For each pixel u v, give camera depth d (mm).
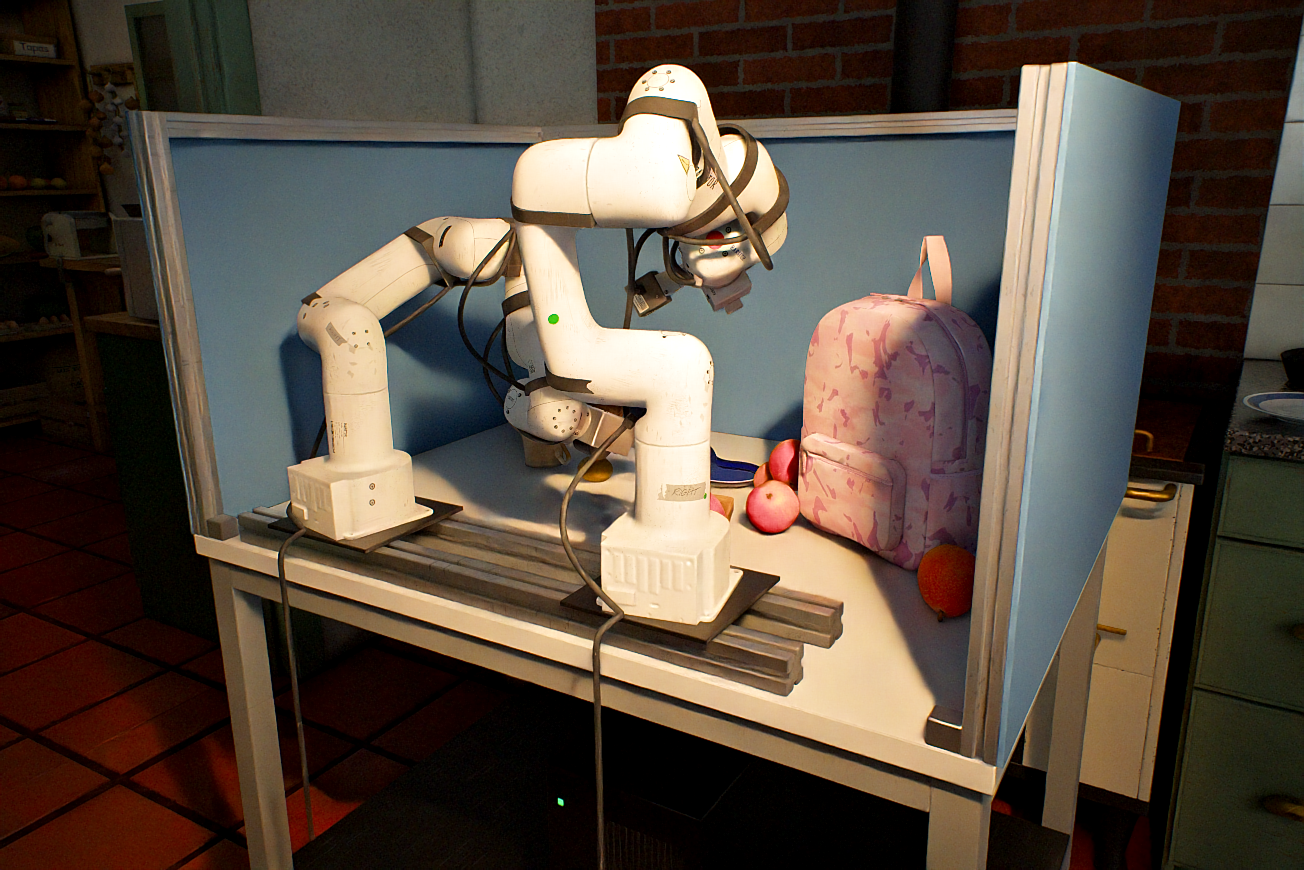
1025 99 707
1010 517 785
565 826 1391
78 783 2207
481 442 1821
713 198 1004
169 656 2754
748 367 1801
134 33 4174
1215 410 1949
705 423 1010
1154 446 1717
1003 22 2093
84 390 5095
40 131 5148
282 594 1218
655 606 1011
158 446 2734
